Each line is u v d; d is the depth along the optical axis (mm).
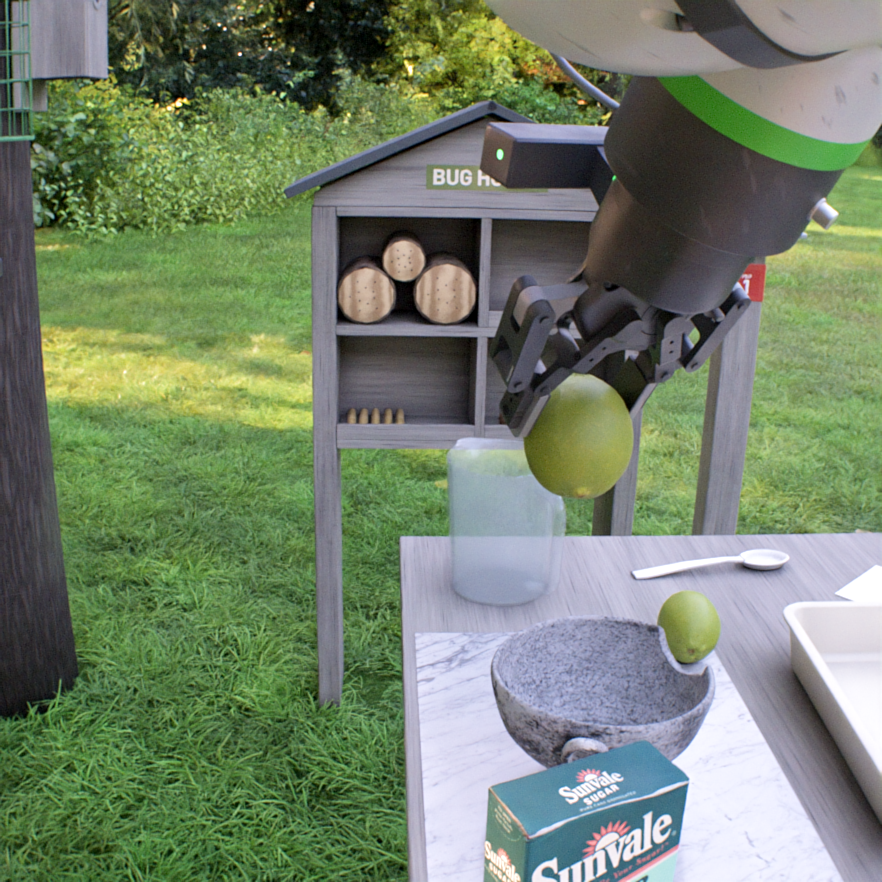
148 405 4245
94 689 2155
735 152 387
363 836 1750
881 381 4996
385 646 2416
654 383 565
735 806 708
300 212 11586
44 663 2079
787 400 4576
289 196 1775
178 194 10223
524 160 487
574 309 489
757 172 391
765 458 3788
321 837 1712
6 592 1984
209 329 5698
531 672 782
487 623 980
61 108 9759
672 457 3796
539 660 788
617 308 492
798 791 724
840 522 3218
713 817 697
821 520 3183
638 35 261
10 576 1981
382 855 1720
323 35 20840
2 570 1968
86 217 11331
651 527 3124
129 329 5705
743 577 1084
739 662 910
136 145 10116
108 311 6161
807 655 818
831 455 3808
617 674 794
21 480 1956
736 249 421
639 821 459
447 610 1005
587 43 273
